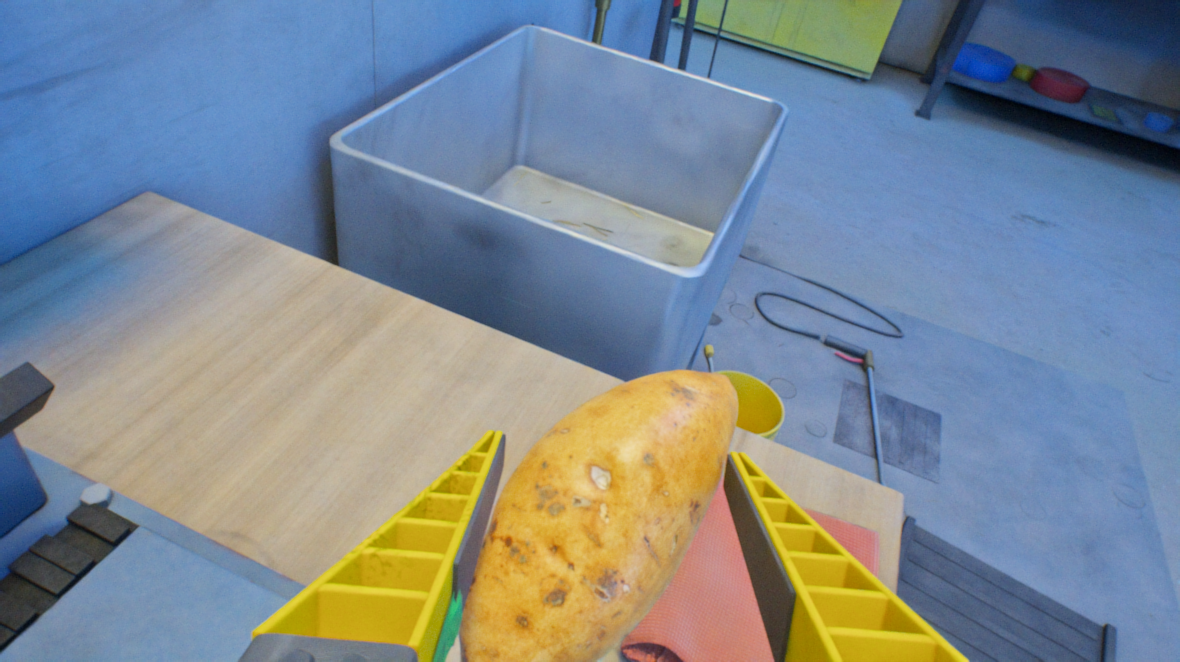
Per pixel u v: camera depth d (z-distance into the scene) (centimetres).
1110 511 181.0
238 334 53.9
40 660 32.2
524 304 82.4
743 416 173.7
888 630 14.0
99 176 60.6
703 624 41.2
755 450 53.5
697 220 126.2
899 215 281.0
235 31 68.2
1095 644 150.9
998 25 384.2
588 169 128.5
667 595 41.2
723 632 41.5
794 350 208.4
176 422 47.2
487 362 55.9
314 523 43.4
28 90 52.9
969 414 199.8
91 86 57.2
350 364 53.5
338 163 81.0
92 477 43.4
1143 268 280.4
